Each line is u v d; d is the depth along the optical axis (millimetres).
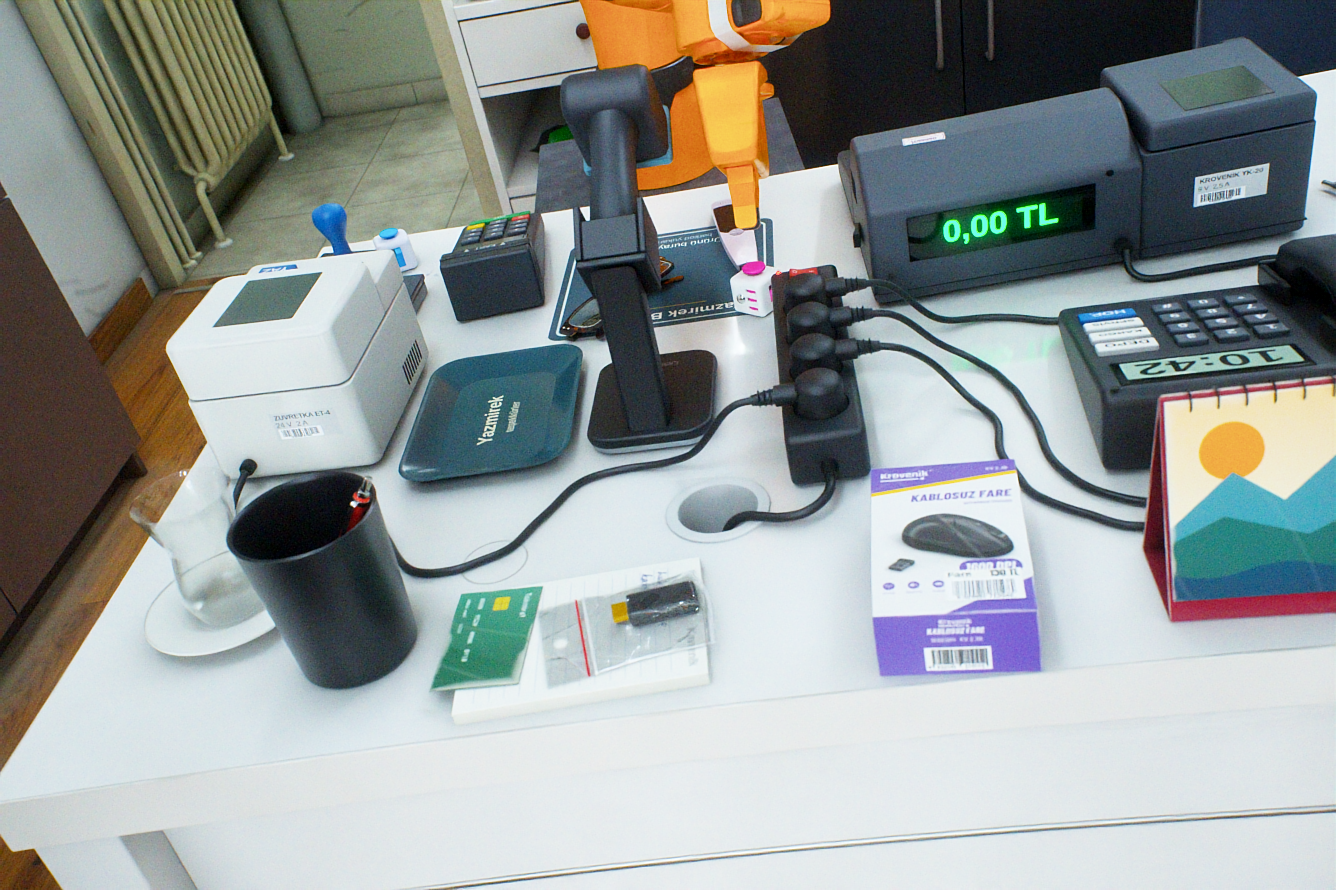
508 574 842
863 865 835
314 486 784
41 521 2174
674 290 1143
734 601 778
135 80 3369
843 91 2280
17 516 2118
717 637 754
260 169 3960
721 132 966
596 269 871
